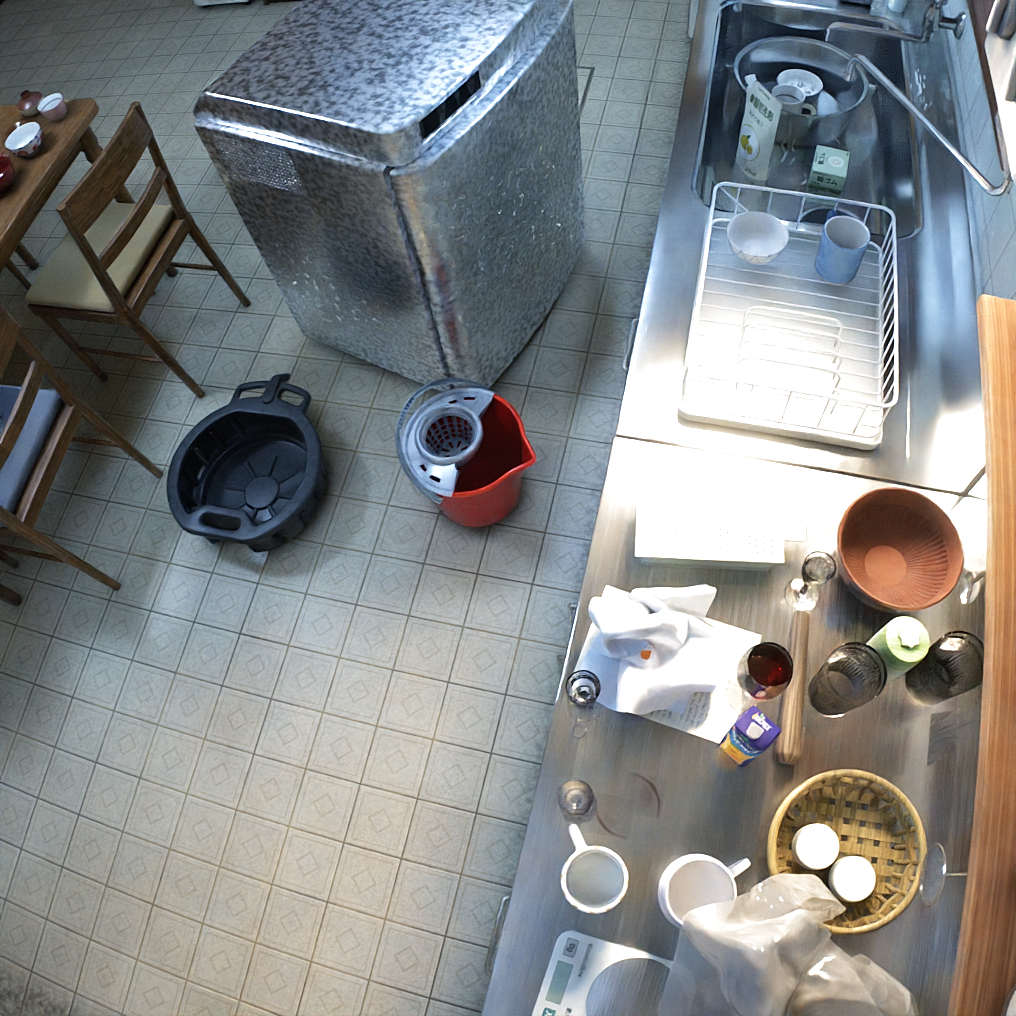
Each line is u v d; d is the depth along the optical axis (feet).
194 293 8.696
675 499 3.822
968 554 3.666
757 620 3.710
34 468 6.252
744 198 5.626
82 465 7.901
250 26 11.002
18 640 7.157
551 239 7.135
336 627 6.877
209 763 6.493
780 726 3.438
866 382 4.150
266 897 5.997
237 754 6.503
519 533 7.053
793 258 4.542
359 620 6.881
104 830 6.330
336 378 7.957
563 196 7.009
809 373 4.209
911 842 3.138
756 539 3.691
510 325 7.213
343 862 6.061
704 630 3.628
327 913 5.908
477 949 5.697
